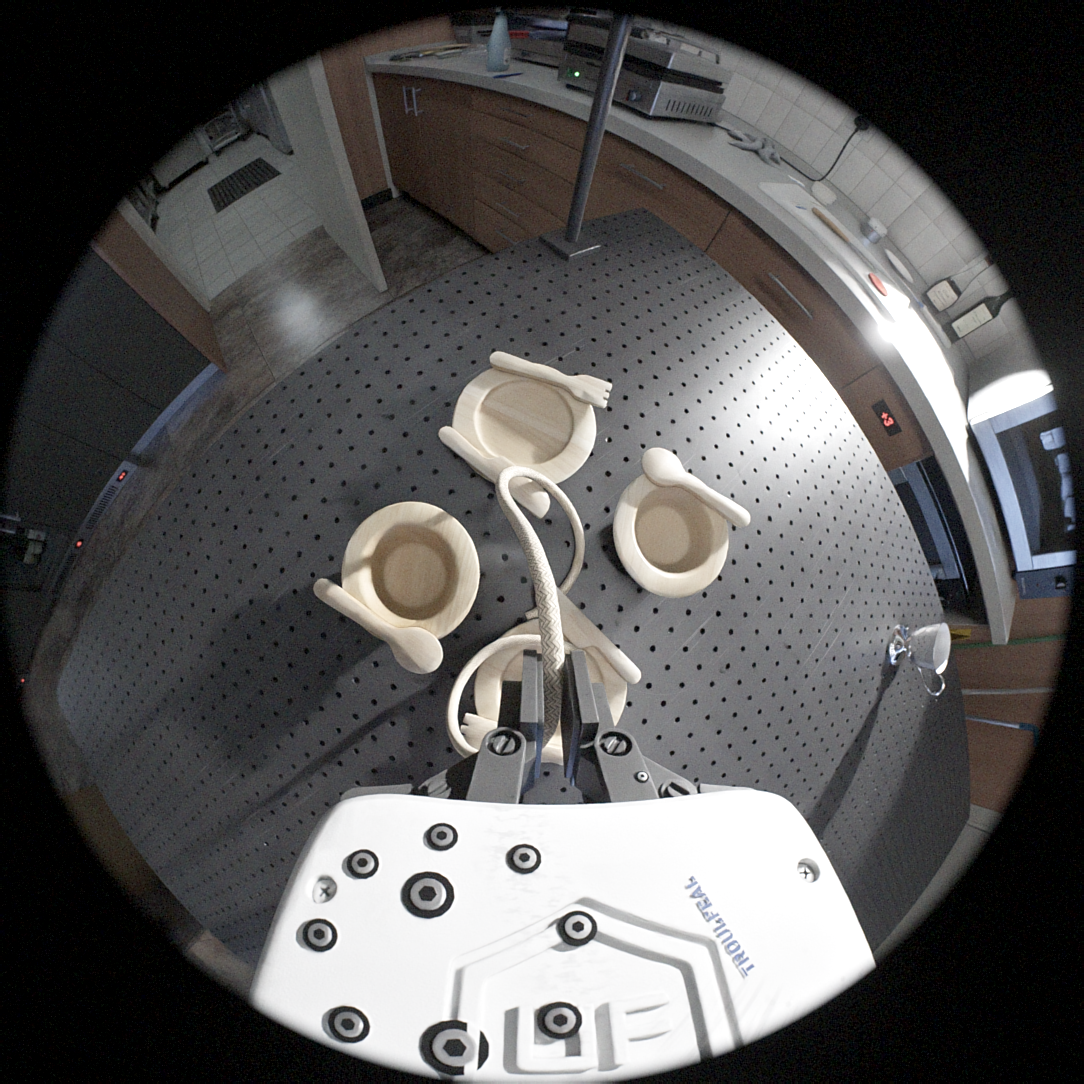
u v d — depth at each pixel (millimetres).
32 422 353
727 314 370
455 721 224
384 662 276
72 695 202
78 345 395
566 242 346
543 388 317
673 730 292
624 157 486
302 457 292
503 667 275
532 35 375
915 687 333
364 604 253
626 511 283
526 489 289
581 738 92
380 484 296
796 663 314
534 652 123
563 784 276
